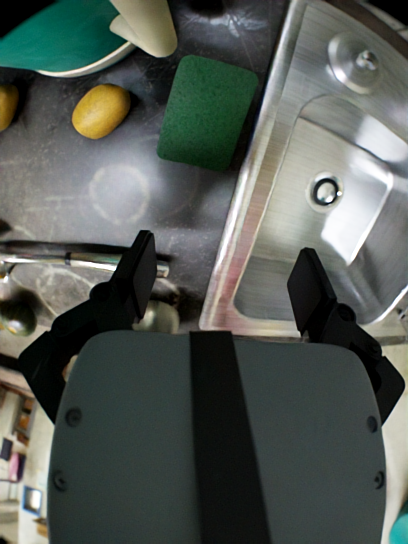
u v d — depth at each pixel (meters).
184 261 0.256
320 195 0.364
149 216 0.214
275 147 0.168
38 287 0.266
